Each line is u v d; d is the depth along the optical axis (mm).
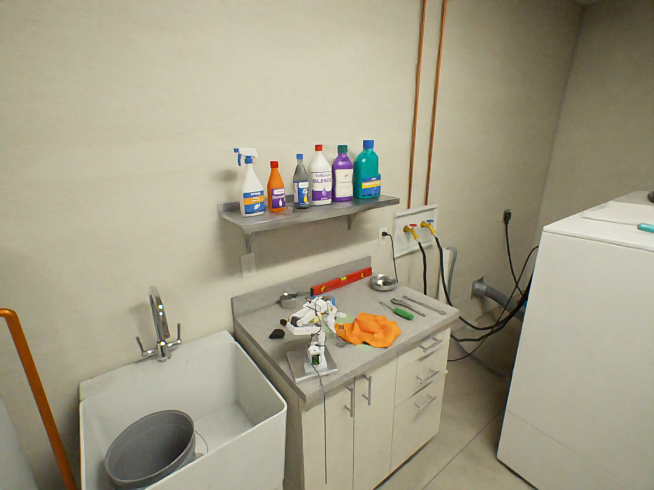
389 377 1417
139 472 1157
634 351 1234
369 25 1615
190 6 1152
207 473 959
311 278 1769
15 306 1072
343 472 1383
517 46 2441
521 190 3097
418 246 2293
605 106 2896
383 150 1885
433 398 1636
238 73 1301
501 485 1701
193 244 1361
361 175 1612
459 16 1986
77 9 988
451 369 2521
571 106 3081
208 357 1398
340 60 1565
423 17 1782
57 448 932
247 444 1023
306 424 1164
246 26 1277
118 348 1289
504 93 2498
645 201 1842
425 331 1437
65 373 1203
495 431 2001
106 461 1002
